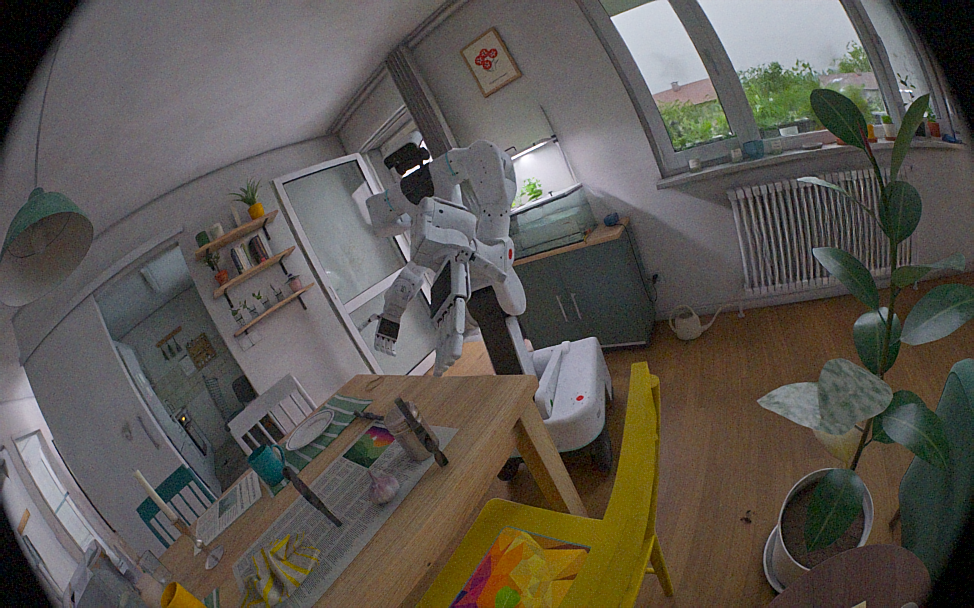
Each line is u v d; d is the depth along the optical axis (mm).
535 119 1698
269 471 655
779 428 857
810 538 258
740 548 607
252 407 1088
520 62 1520
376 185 2761
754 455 847
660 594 633
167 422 2010
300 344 2253
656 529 845
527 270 1911
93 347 924
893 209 172
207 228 1710
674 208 1552
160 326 3260
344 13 1045
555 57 1408
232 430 988
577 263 1708
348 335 2437
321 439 816
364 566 367
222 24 599
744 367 1223
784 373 1037
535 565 544
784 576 393
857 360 766
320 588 338
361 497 522
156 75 539
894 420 188
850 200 796
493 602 493
